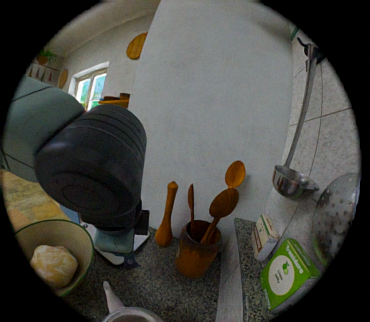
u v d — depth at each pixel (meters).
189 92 0.340
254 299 0.102
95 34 1.317
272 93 0.265
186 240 0.252
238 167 0.296
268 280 0.116
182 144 0.370
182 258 0.256
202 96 0.330
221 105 0.317
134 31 1.112
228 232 0.360
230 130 0.320
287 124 0.265
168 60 0.343
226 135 0.326
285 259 0.107
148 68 0.369
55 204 1.285
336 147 0.102
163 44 0.337
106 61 1.314
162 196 0.419
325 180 0.117
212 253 0.233
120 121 0.075
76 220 1.037
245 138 0.310
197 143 0.355
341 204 0.061
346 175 0.064
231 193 0.180
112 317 0.095
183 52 0.323
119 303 0.135
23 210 0.911
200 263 0.236
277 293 0.087
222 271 0.268
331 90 0.103
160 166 0.404
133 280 0.222
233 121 0.314
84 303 0.126
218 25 0.268
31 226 0.171
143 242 0.356
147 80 0.377
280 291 0.085
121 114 0.081
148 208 0.447
